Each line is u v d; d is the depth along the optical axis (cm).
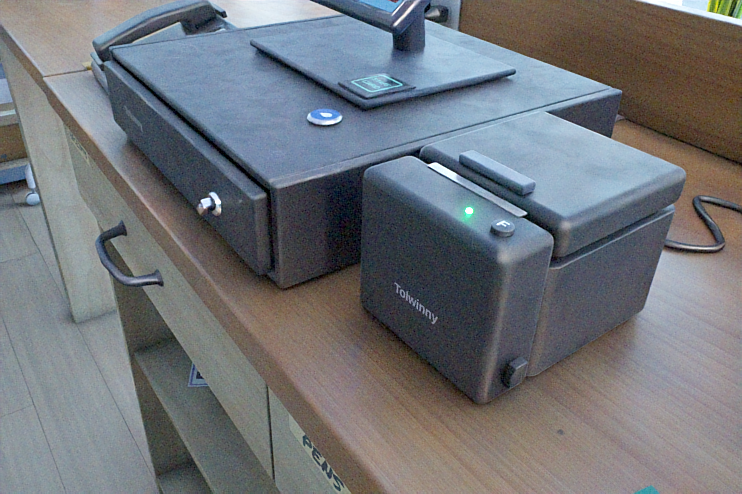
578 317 46.4
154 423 137.4
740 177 75.5
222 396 68.1
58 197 182.7
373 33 80.8
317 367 47.6
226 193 54.7
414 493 38.9
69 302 200.7
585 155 48.0
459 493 39.0
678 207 69.1
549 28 95.2
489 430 43.1
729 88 76.7
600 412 44.7
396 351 49.2
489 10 103.7
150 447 139.9
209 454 106.2
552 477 40.2
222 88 66.4
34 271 226.0
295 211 51.4
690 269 59.5
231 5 135.8
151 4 134.6
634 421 44.1
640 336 51.5
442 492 39.0
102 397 178.7
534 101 65.8
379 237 47.1
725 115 77.9
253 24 124.1
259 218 51.4
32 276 223.6
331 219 53.9
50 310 208.8
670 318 53.5
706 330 52.3
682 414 44.8
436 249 42.1
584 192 43.2
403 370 47.6
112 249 113.5
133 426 170.6
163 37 98.3
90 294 202.2
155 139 67.4
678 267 59.7
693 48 78.8
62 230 187.7
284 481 58.6
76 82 95.3
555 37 94.8
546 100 66.2
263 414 58.0
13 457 161.4
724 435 43.3
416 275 44.8
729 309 54.7
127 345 124.5
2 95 290.0
